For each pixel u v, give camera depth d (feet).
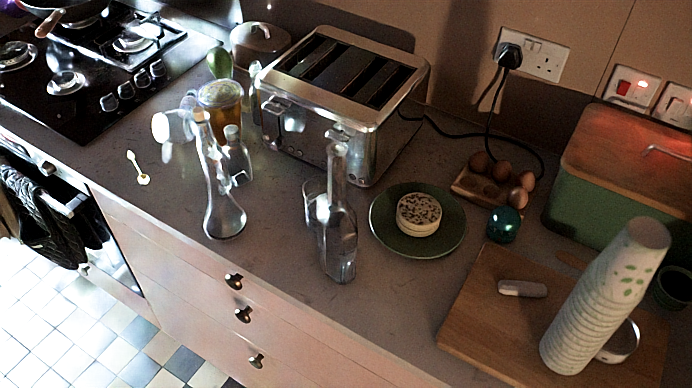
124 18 5.171
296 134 3.715
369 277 3.295
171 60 4.755
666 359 2.951
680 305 3.038
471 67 3.966
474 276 3.234
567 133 3.884
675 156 3.070
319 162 3.782
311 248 3.434
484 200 3.631
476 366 2.898
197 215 3.599
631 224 2.140
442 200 3.676
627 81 3.359
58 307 6.371
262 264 3.345
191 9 5.277
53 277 6.653
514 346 2.930
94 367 5.879
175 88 4.525
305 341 3.756
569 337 2.602
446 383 2.851
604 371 2.835
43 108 4.288
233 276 3.483
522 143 4.136
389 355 2.991
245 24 4.676
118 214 4.176
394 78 3.754
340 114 3.372
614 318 2.346
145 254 4.464
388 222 3.552
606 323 2.385
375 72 3.900
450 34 3.879
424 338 3.026
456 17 3.763
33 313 6.306
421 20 3.935
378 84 3.569
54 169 4.225
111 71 4.635
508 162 3.676
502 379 2.845
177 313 5.133
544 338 2.886
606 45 3.314
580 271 3.346
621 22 3.174
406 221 3.403
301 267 3.335
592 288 2.320
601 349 2.810
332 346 3.547
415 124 3.996
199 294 4.367
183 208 3.638
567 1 3.270
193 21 5.251
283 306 3.552
